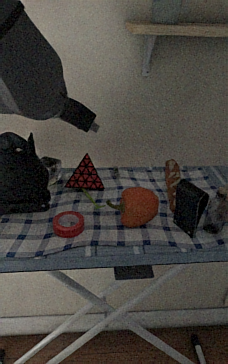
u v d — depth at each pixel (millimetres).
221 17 747
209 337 1349
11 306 1248
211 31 621
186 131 899
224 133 912
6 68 351
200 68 807
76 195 718
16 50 346
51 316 1290
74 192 729
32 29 359
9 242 571
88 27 736
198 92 841
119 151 916
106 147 906
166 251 567
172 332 1363
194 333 1363
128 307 819
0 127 849
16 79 366
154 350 1289
